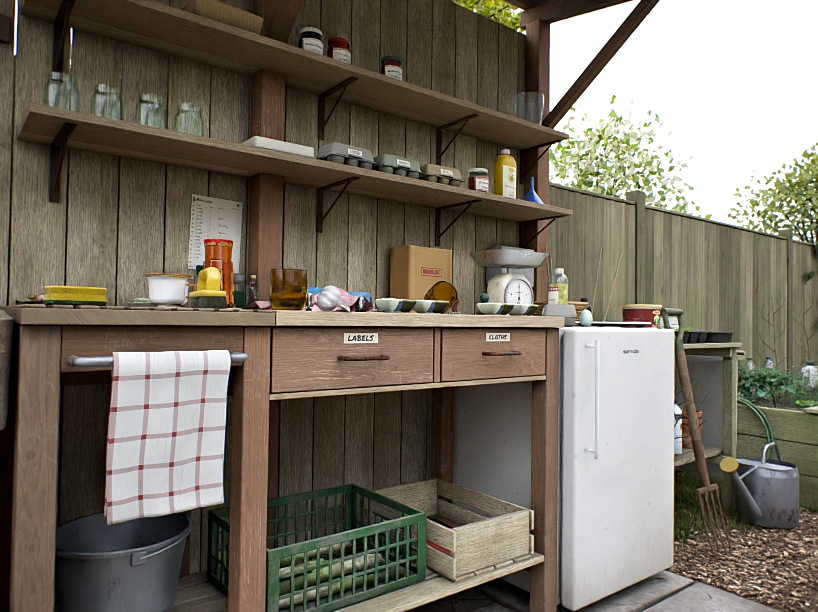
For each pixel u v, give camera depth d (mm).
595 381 1718
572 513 1722
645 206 3298
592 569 1762
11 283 1424
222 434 1070
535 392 1746
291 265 1871
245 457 1164
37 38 1460
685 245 3572
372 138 2063
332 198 1963
